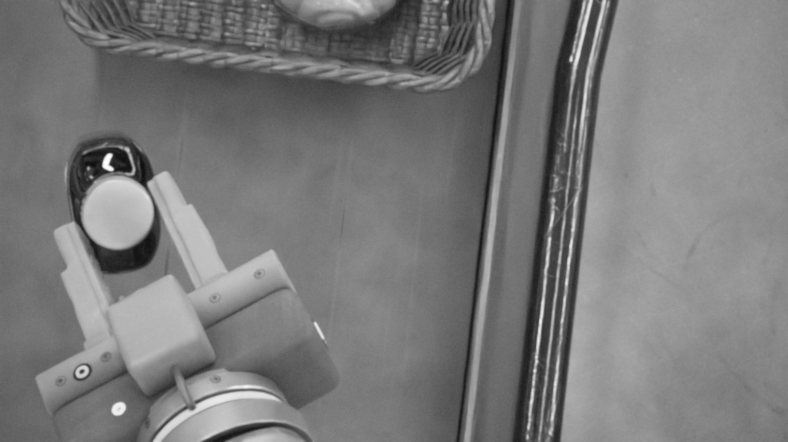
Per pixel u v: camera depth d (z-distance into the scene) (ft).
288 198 3.870
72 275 2.452
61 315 3.847
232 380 2.203
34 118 3.883
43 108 3.884
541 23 3.905
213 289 2.314
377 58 3.874
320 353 2.275
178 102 3.886
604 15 3.830
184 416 2.172
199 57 3.586
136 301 2.244
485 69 3.895
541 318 3.774
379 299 3.852
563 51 3.841
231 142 3.880
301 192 3.871
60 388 2.284
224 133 3.881
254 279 2.305
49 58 3.894
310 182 3.873
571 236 3.788
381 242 3.863
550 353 3.763
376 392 3.836
